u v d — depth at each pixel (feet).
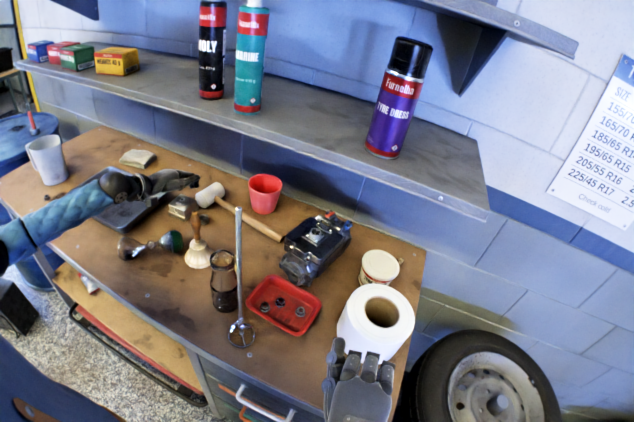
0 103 10.271
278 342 2.114
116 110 3.840
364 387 1.014
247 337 2.099
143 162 3.370
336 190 3.204
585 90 1.769
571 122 1.941
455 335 2.956
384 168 1.624
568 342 3.080
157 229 2.724
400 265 2.921
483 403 2.452
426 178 1.628
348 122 2.043
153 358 3.423
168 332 2.052
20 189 2.727
